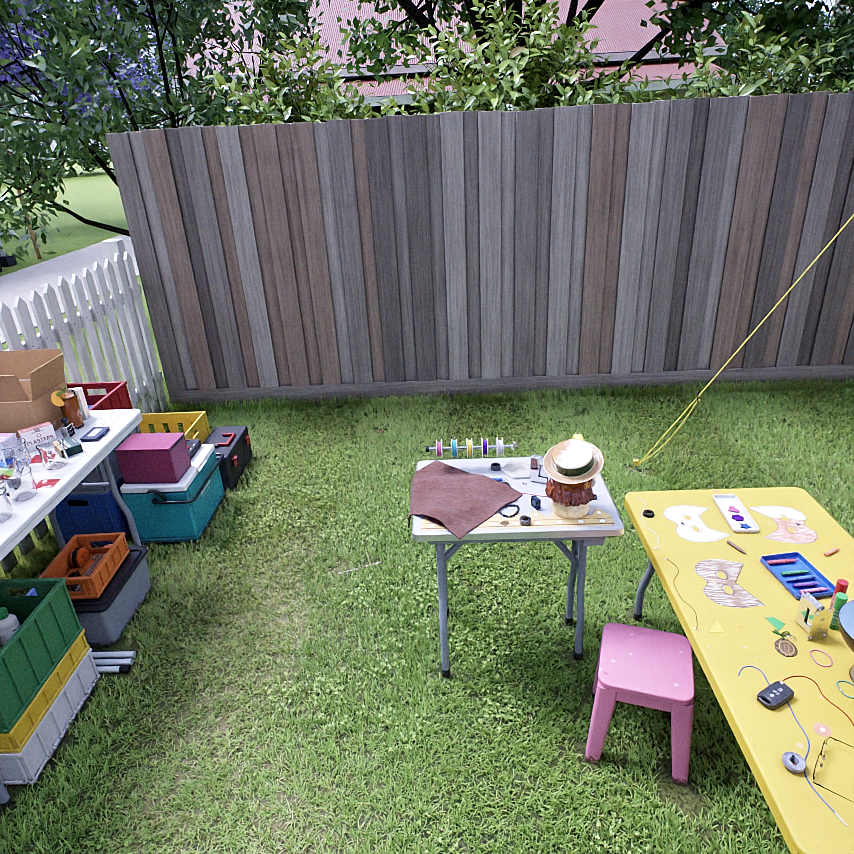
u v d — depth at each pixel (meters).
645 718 1.911
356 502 3.085
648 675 1.698
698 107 3.452
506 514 1.858
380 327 4.024
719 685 1.416
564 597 2.406
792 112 3.441
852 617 1.428
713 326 3.974
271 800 1.736
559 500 1.788
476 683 2.076
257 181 3.666
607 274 3.850
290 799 1.747
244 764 1.851
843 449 3.350
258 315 3.995
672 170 3.579
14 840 1.679
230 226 3.777
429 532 1.795
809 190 3.620
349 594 2.505
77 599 2.268
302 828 1.669
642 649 1.781
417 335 4.028
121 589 2.323
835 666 1.446
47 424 2.187
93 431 2.264
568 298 3.905
